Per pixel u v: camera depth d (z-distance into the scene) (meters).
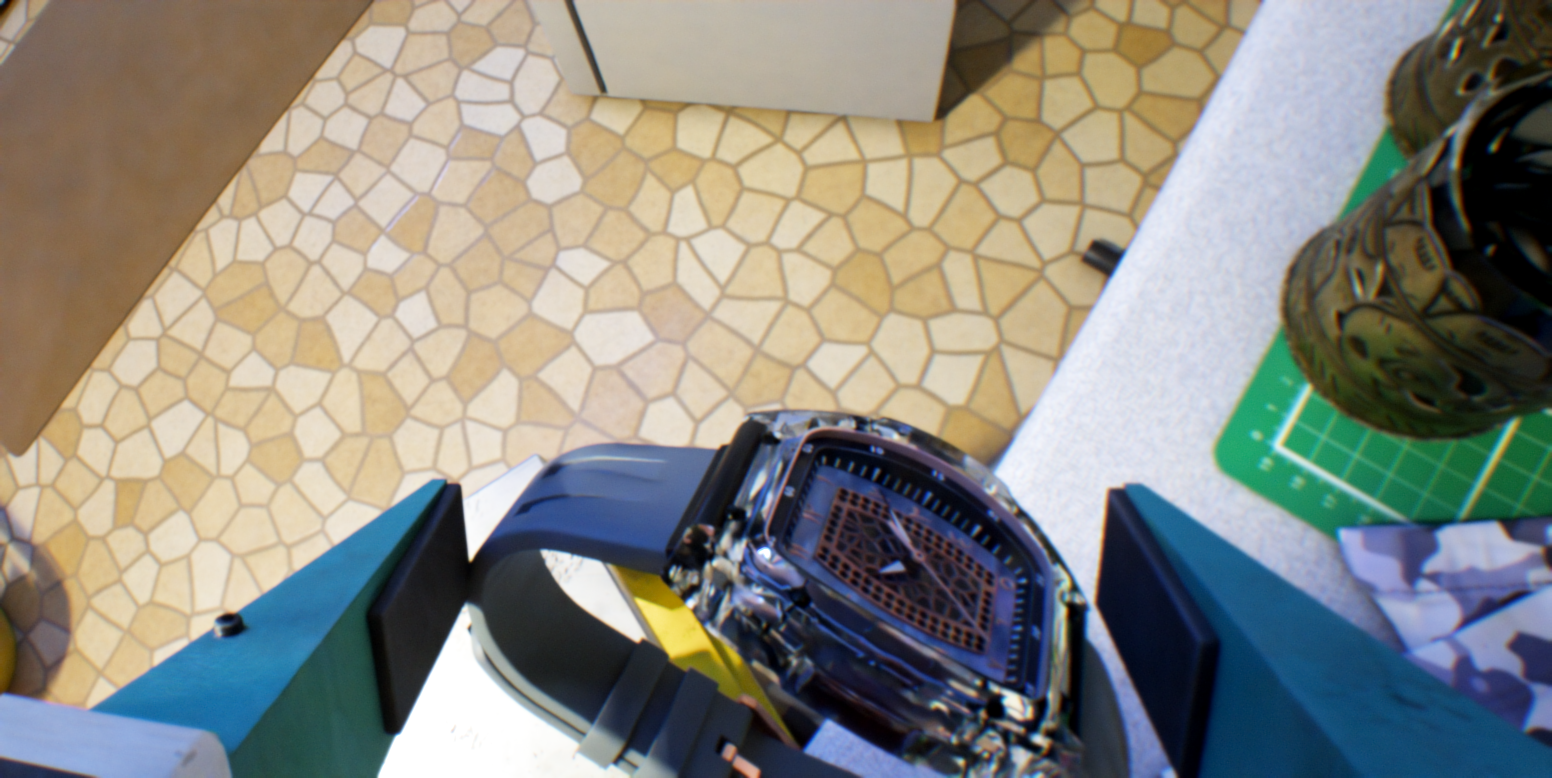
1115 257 1.091
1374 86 0.308
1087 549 0.294
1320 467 0.276
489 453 1.278
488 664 0.147
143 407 1.457
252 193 1.522
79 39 1.742
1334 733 0.069
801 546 0.117
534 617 0.152
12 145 1.708
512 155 1.409
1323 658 0.078
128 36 1.706
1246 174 0.313
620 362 1.265
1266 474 0.281
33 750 0.079
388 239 1.425
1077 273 1.125
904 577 0.116
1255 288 0.301
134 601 1.358
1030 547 0.123
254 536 1.337
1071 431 0.307
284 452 1.365
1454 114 0.271
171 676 0.096
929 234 1.196
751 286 1.246
